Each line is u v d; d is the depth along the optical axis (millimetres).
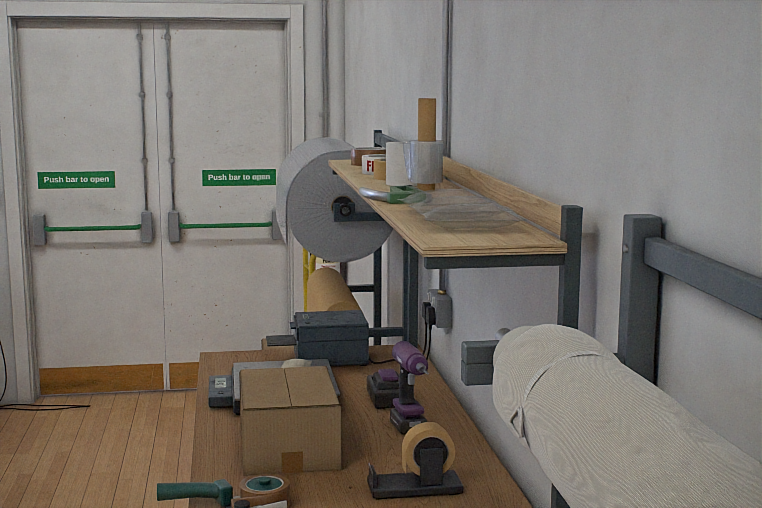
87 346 5623
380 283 4153
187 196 5560
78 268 5539
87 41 5335
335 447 2345
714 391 1390
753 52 1265
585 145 1860
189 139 5506
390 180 2572
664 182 1530
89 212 5495
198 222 5594
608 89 1743
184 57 5425
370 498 2204
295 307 5650
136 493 4386
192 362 5729
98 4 5205
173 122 5477
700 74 1407
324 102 5462
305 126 5494
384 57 4124
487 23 2521
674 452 935
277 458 2328
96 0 5215
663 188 1535
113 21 5337
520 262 1772
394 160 2554
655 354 1579
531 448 1231
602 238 1788
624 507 931
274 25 5467
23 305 5420
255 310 5732
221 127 5521
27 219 5421
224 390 2809
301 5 5361
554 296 2059
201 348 5724
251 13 5329
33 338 5538
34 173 5414
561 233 1793
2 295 5409
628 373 1164
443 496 2215
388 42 4016
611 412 1056
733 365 1335
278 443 2322
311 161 3410
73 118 5394
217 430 2606
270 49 5487
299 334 3108
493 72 2477
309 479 2303
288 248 5665
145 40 5379
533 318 2204
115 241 5544
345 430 2609
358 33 4883
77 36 5323
